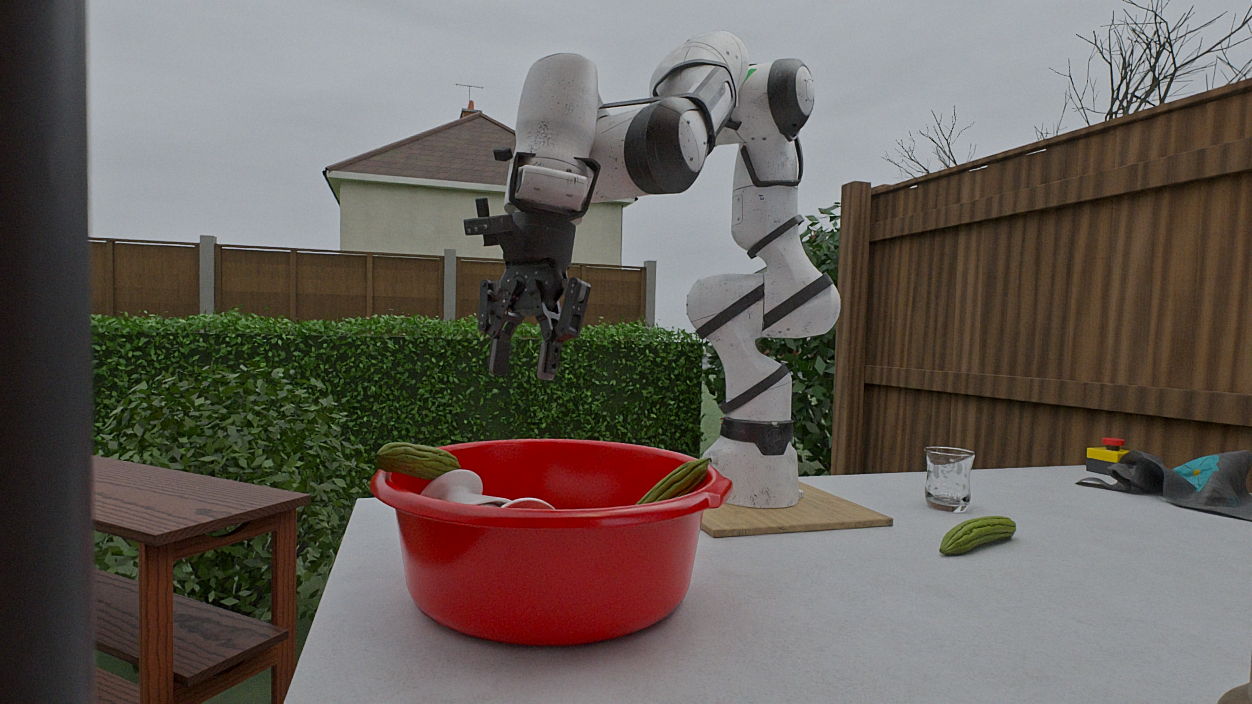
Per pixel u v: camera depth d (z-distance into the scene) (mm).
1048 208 1984
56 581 96
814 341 4076
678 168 682
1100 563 860
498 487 880
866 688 538
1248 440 1527
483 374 4557
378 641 601
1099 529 1019
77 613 99
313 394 4247
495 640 591
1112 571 830
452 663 564
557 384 4589
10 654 92
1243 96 1545
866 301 2731
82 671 100
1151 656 605
